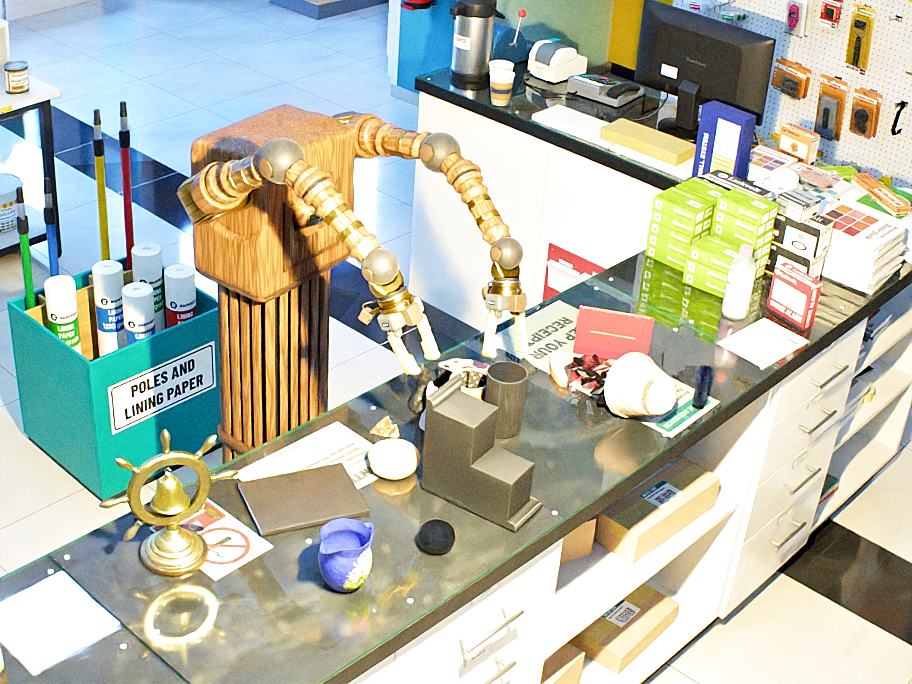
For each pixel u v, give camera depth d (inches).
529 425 117.68
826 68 215.20
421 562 101.13
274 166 101.66
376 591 97.99
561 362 124.92
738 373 127.07
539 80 192.88
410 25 280.75
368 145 122.69
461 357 126.66
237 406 129.99
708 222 142.60
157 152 260.08
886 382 171.41
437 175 195.69
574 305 136.48
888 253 142.55
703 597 149.09
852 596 158.79
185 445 172.25
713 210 142.76
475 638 104.99
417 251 204.74
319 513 104.21
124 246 225.67
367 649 92.66
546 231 184.30
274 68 304.04
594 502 108.63
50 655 89.51
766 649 150.29
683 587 150.83
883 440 180.11
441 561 101.37
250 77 298.27
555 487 110.18
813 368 137.35
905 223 148.30
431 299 206.37
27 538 159.21
